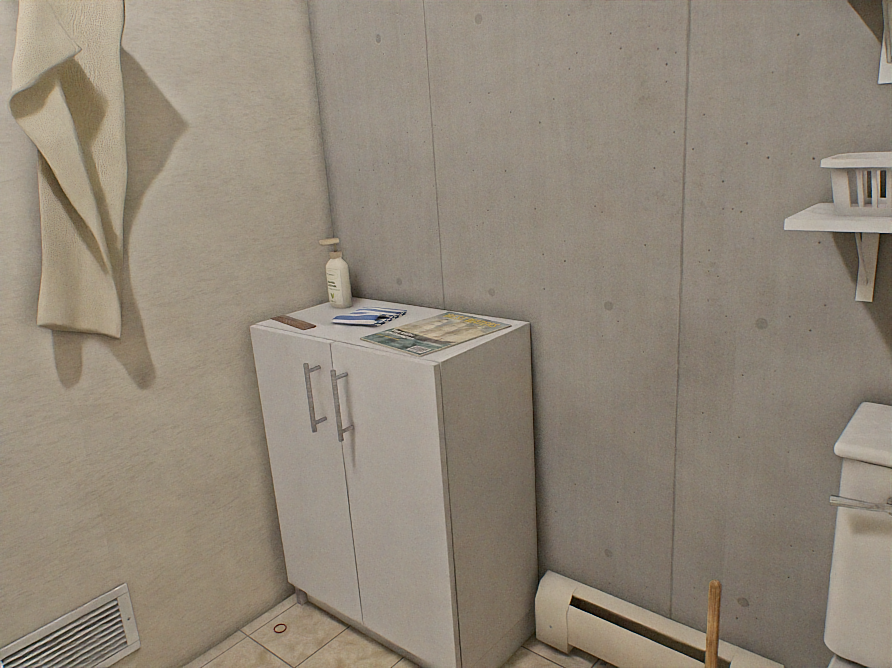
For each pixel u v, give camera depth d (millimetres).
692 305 1337
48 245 1370
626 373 1470
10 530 1420
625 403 1490
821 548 1298
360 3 1680
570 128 1407
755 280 1249
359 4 1683
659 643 1592
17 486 1419
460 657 1570
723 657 1452
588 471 1601
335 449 1641
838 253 1152
